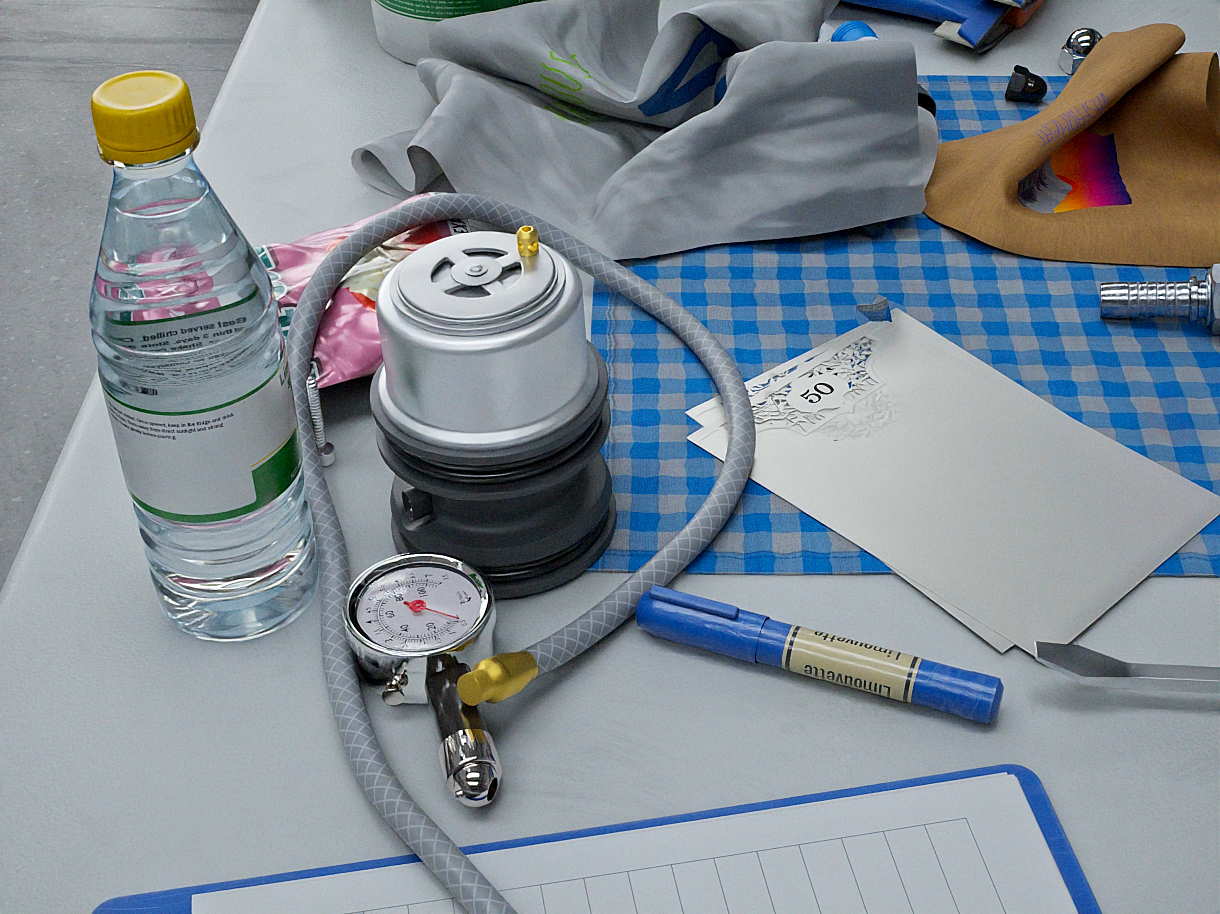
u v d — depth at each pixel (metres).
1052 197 0.898
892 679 0.628
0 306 2.177
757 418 0.764
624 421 0.766
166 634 0.672
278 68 1.036
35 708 0.644
